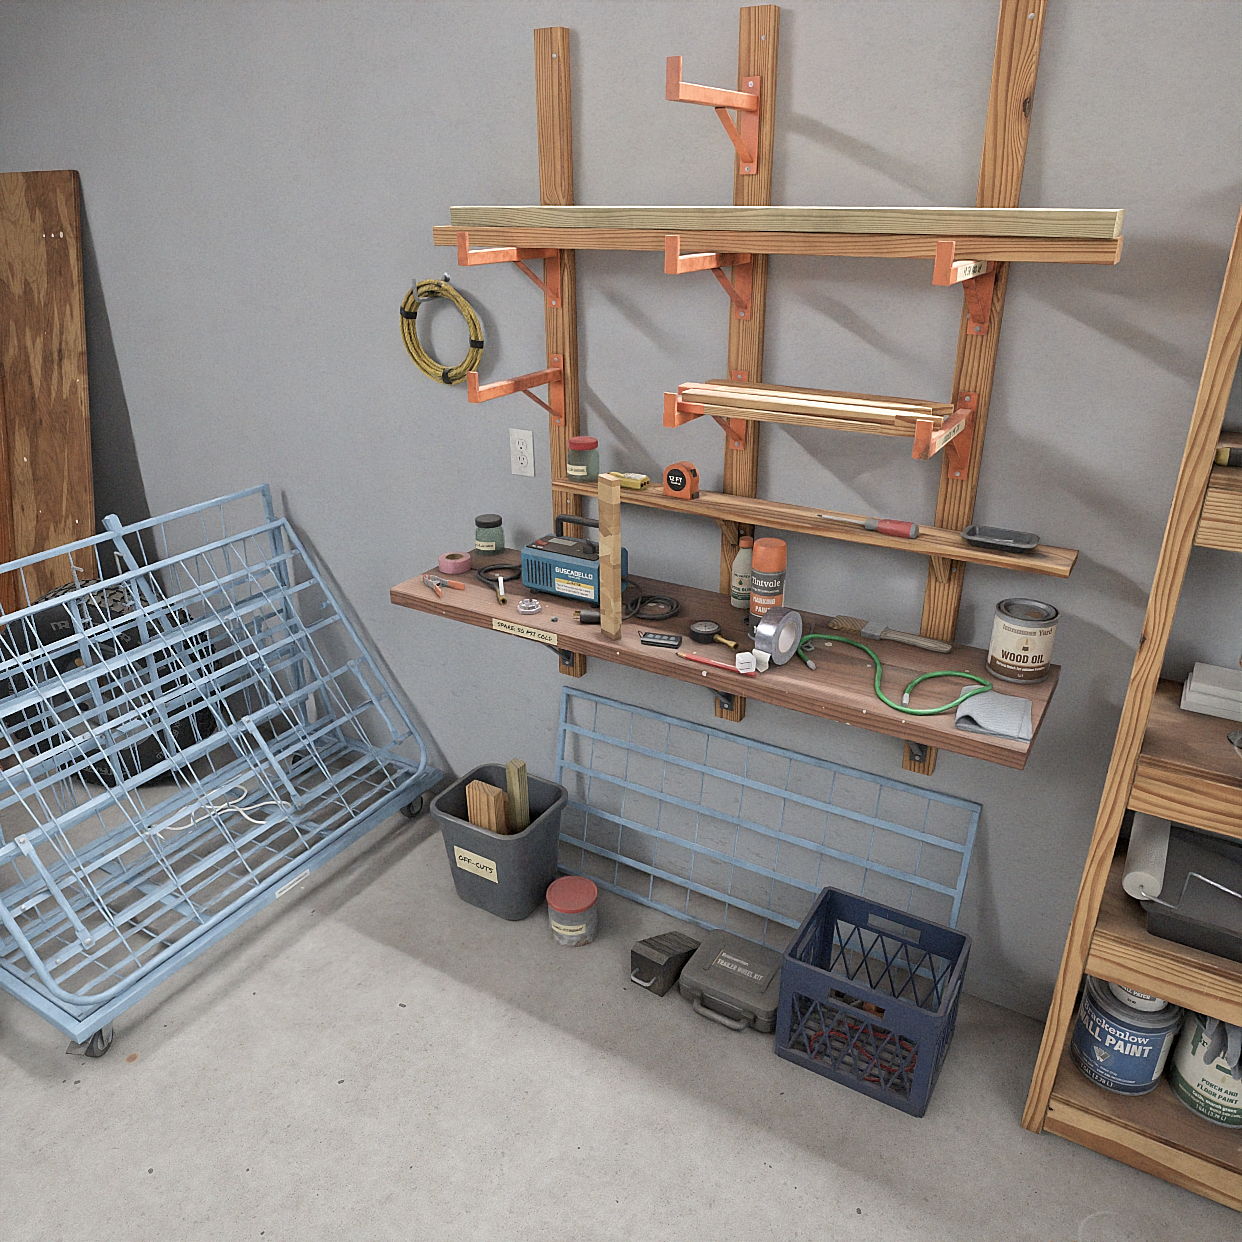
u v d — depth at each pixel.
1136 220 1.530
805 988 1.979
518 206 1.924
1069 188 1.561
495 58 2.002
